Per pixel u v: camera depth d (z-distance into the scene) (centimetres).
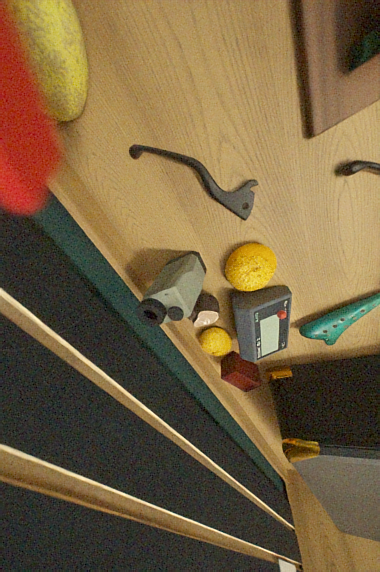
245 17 13.8
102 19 15.3
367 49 11.9
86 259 23.9
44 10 12.1
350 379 29.2
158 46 15.5
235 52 14.9
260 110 16.5
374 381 27.4
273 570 38.7
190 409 30.9
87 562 12.9
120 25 15.3
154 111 18.1
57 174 20.3
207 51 15.1
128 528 16.1
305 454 25.3
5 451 12.1
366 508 34.6
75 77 15.0
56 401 14.5
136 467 18.7
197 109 17.4
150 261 28.9
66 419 14.7
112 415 18.2
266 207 21.0
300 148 17.5
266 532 42.0
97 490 16.0
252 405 50.5
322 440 25.4
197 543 22.5
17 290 14.6
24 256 15.9
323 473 27.8
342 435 24.7
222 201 20.7
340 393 28.5
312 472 28.6
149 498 18.8
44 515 11.8
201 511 25.1
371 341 29.2
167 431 26.1
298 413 29.3
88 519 13.8
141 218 25.0
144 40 15.5
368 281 23.7
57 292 17.4
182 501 22.6
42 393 13.8
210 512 26.7
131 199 23.7
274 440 62.3
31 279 15.8
